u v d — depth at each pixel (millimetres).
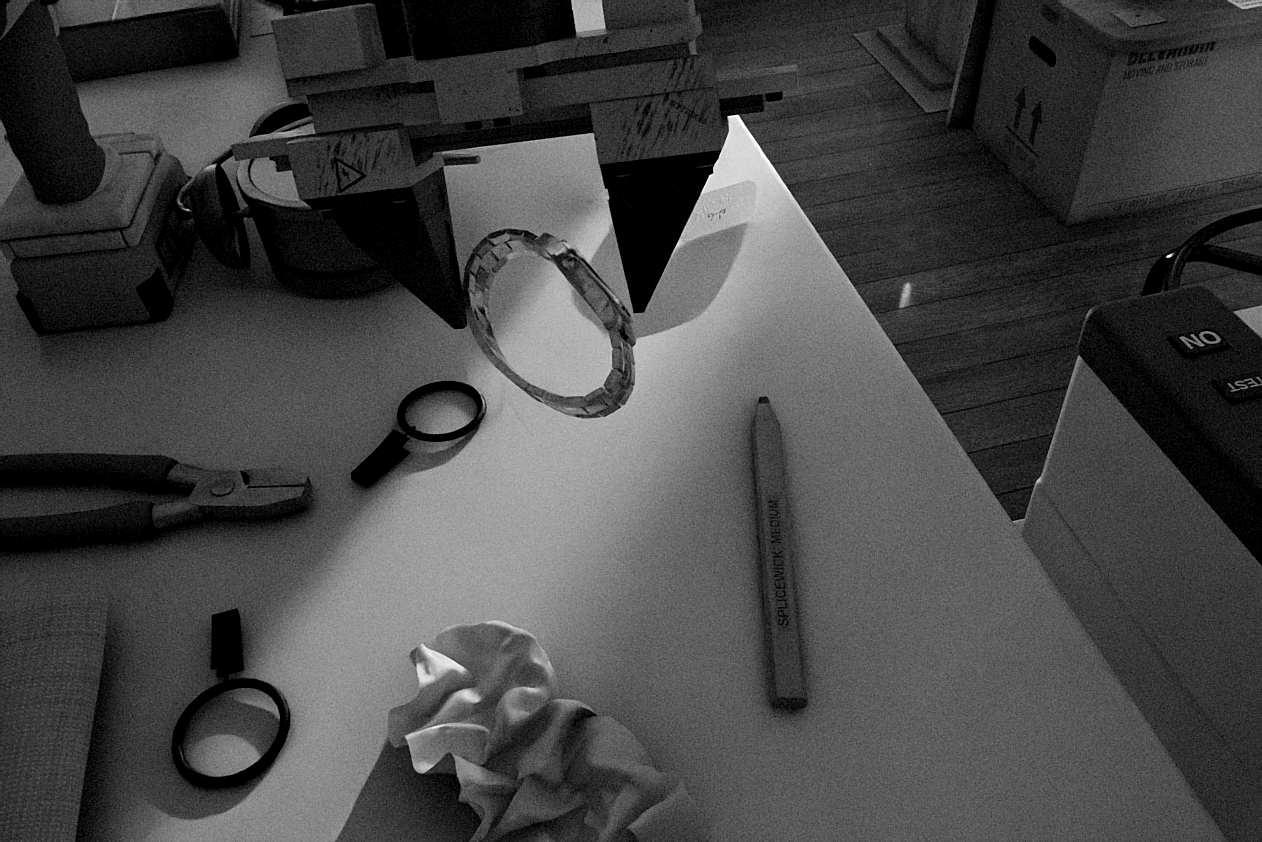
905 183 2034
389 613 463
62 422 566
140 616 470
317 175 376
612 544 484
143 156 629
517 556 482
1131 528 487
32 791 385
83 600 451
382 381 575
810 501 496
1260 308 509
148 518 495
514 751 403
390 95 370
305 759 414
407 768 409
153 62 869
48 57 560
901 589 456
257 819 398
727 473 512
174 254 648
